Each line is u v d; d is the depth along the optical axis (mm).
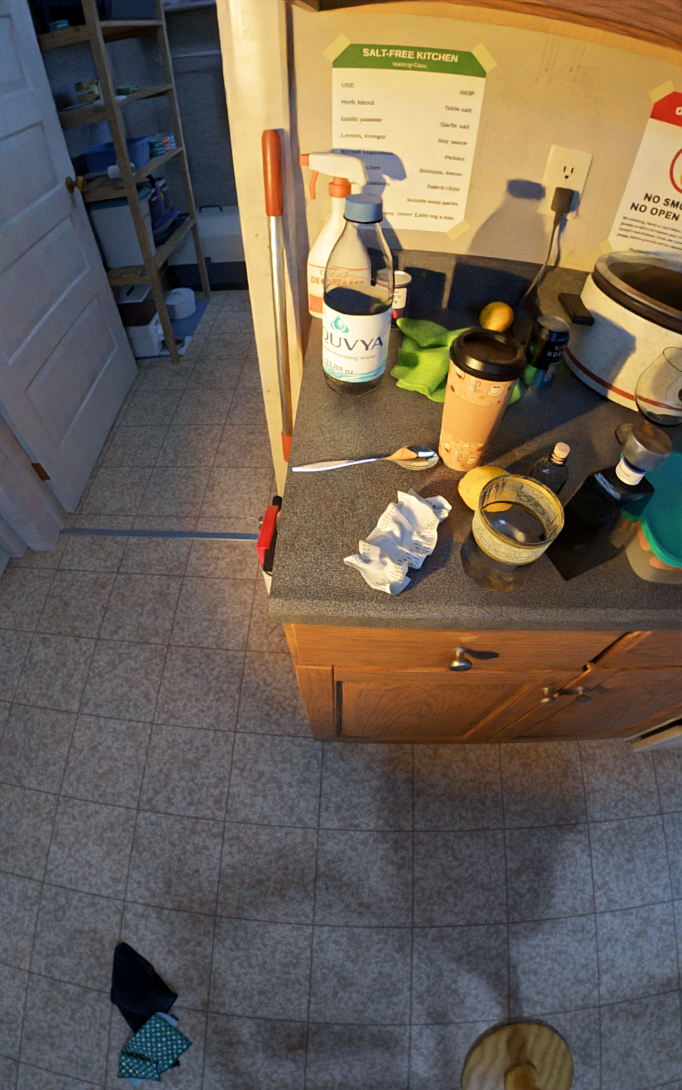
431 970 928
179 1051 800
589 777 1182
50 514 1550
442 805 1157
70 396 1570
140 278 1792
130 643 1398
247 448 1852
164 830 1107
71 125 1227
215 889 1032
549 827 1114
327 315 539
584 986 880
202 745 1238
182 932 968
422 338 708
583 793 1159
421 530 515
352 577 483
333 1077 784
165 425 1935
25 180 1092
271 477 1768
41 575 1525
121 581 1518
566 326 588
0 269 1085
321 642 569
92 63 1405
